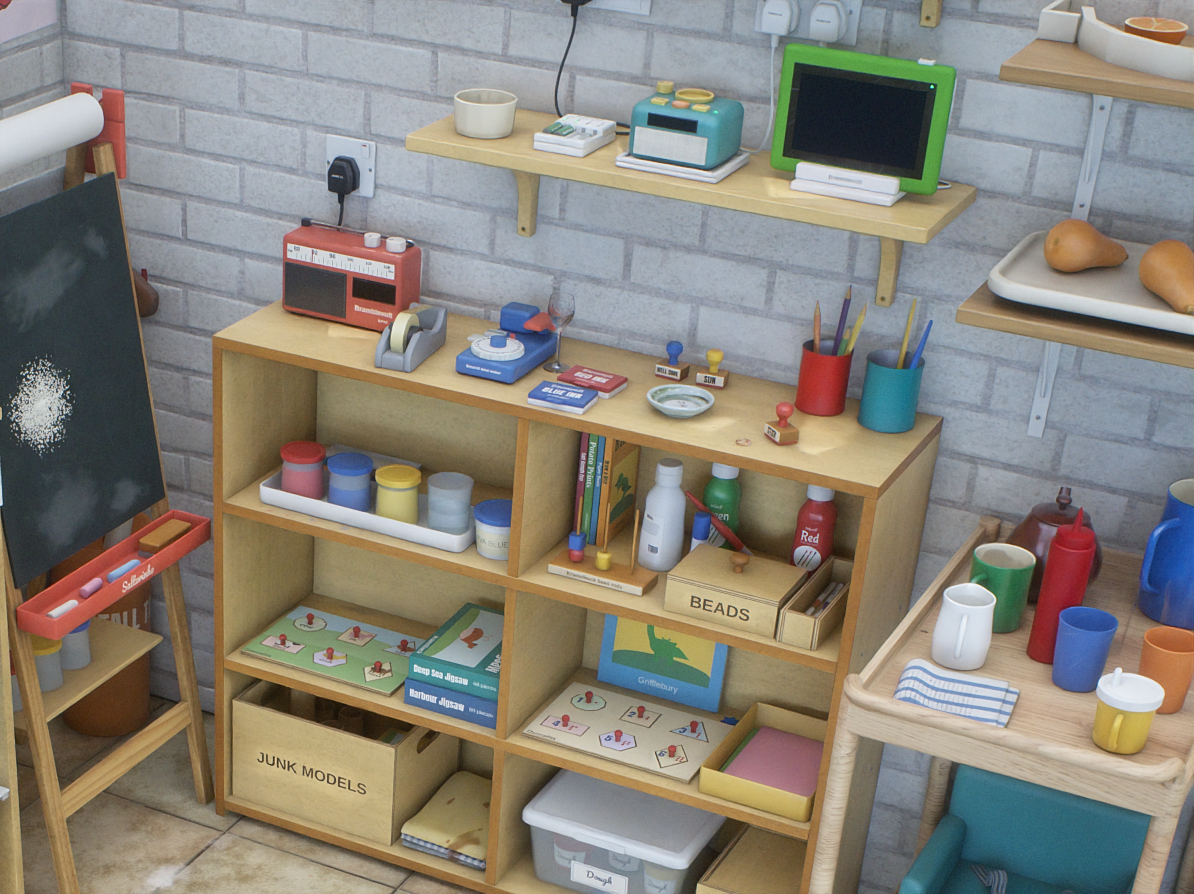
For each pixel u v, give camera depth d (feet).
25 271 10.576
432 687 11.575
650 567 11.025
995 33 9.599
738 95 10.271
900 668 9.402
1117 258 9.418
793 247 10.475
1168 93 8.454
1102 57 8.782
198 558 13.110
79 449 11.149
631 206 10.770
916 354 10.109
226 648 12.071
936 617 9.819
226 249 12.019
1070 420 10.222
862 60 9.478
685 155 9.842
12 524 10.778
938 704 9.065
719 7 10.115
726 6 10.107
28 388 10.728
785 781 11.104
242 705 12.247
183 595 13.298
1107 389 10.075
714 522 10.958
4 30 11.429
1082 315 9.195
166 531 11.694
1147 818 10.585
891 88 9.470
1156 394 9.986
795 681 11.533
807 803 10.766
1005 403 10.331
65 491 11.102
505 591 12.145
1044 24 9.022
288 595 12.536
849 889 11.748
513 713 11.406
